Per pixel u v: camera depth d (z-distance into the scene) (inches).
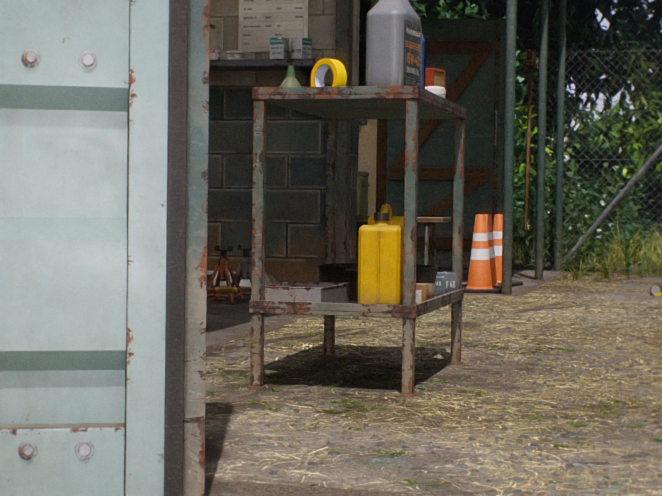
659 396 144.28
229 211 314.59
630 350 190.18
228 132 314.10
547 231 440.52
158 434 83.57
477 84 430.66
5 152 83.00
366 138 445.13
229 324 222.72
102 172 84.09
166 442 83.36
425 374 161.12
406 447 111.61
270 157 311.81
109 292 83.07
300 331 214.18
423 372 163.05
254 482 95.85
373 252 145.43
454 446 112.67
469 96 430.96
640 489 96.36
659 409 135.39
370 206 445.34
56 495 82.59
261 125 145.54
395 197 433.65
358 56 311.30
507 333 215.78
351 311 143.41
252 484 95.21
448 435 118.09
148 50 82.75
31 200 83.37
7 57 81.55
